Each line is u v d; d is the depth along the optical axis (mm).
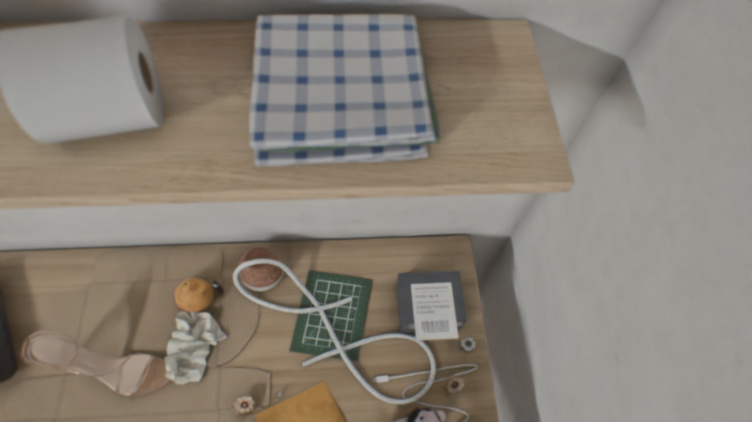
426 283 1027
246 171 494
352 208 1030
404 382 1006
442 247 1148
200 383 983
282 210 1019
